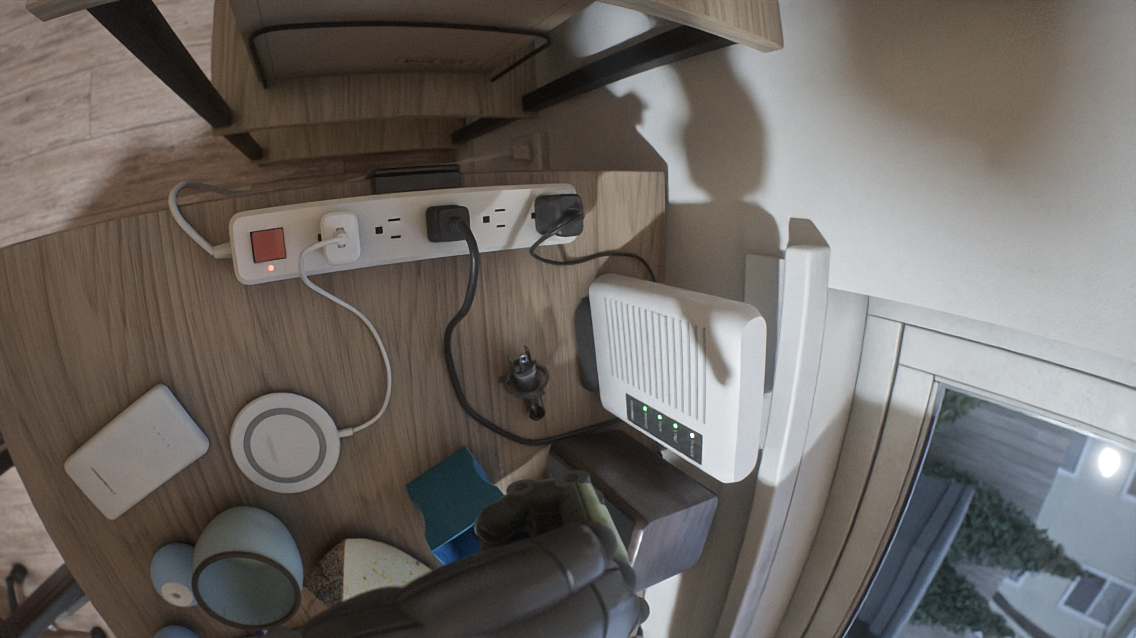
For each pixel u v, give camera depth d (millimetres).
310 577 334
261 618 276
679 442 354
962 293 221
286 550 289
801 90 308
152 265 262
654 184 456
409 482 396
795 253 313
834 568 430
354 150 878
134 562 276
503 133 842
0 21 414
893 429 362
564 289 431
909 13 203
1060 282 152
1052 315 159
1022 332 230
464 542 381
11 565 605
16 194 571
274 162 817
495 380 416
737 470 311
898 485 355
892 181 257
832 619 421
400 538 403
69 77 583
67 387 236
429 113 590
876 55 239
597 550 120
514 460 445
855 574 398
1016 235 178
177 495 294
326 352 340
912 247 253
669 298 336
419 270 363
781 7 298
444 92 592
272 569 327
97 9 129
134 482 261
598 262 442
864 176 278
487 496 340
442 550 338
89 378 246
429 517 342
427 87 579
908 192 248
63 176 635
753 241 391
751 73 348
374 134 890
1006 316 191
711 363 301
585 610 114
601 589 120
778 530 384
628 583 128
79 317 236
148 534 283
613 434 476
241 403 313
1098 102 100
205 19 721
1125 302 108
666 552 349
